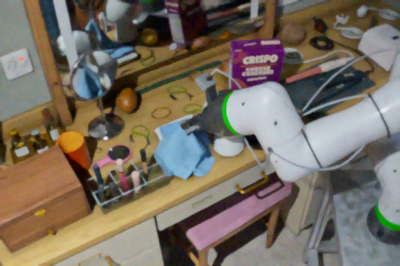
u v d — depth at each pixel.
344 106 1.453
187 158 1.241
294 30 1.669
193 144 1.215
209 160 1.297
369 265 1.201
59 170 1.114
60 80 1.297
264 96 0.896
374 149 1.243
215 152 1.322
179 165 1.235
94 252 1.167
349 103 1.463
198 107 1.464
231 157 1.306
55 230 1.128
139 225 1.200
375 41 1.606
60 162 1.134
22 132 1.396
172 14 1.380
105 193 1.147
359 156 1.744
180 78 1.574
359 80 1.527
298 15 1.771
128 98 1.403
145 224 1.213
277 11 1.722
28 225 1.057
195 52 1.600
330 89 1.489
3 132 1.353
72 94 1.232
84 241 1.113
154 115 1.443
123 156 1.306
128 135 1.381
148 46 1.410
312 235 1.696
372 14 1.893
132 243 1.238
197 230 1.479
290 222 1.952
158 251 1.343
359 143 0.917
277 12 1.726
